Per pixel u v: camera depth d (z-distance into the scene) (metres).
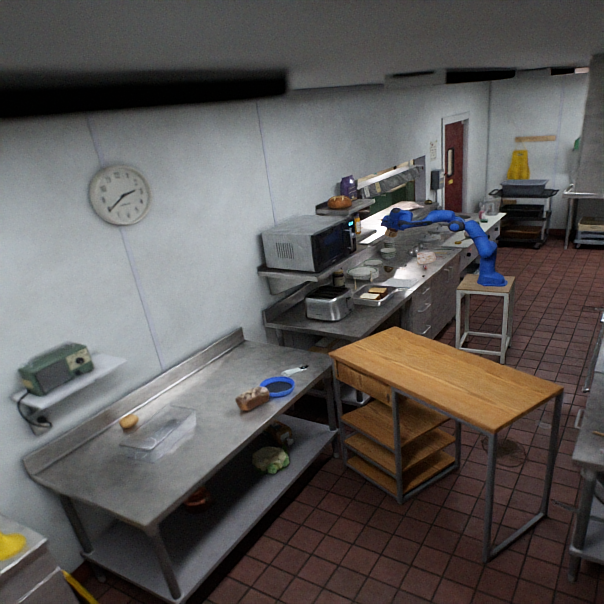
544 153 7.355
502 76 2.776
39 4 0.306
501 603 2.382
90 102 0.820
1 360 2.148
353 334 3.337
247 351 3.277
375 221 5.235
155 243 2.730
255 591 2.550
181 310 2.967
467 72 2.289
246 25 0.462
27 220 2.146
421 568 2.592
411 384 2.570
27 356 2.240
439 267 4.428
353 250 3.678
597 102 2.058
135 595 2.587
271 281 3.613
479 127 7.206
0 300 2.106
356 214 4.126
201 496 2.742
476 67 2.318
